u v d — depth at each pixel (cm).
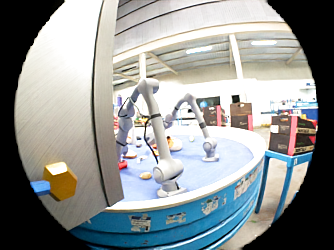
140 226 25.5
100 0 6.5
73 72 5.6
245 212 41.8
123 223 24.9
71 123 5.5
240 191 36.6
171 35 680.6
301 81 541.1
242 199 38.5
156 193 50.3
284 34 511.7
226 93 760.3
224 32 564.1
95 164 6.6
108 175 7.1
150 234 26.2
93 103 6.7
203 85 819.4
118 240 24.8
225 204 33.1
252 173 41.0
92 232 24.2
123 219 24.9
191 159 90.8
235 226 39.3
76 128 5.8
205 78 1218.0
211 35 585.8
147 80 52.5
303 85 536.3
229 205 34.6
